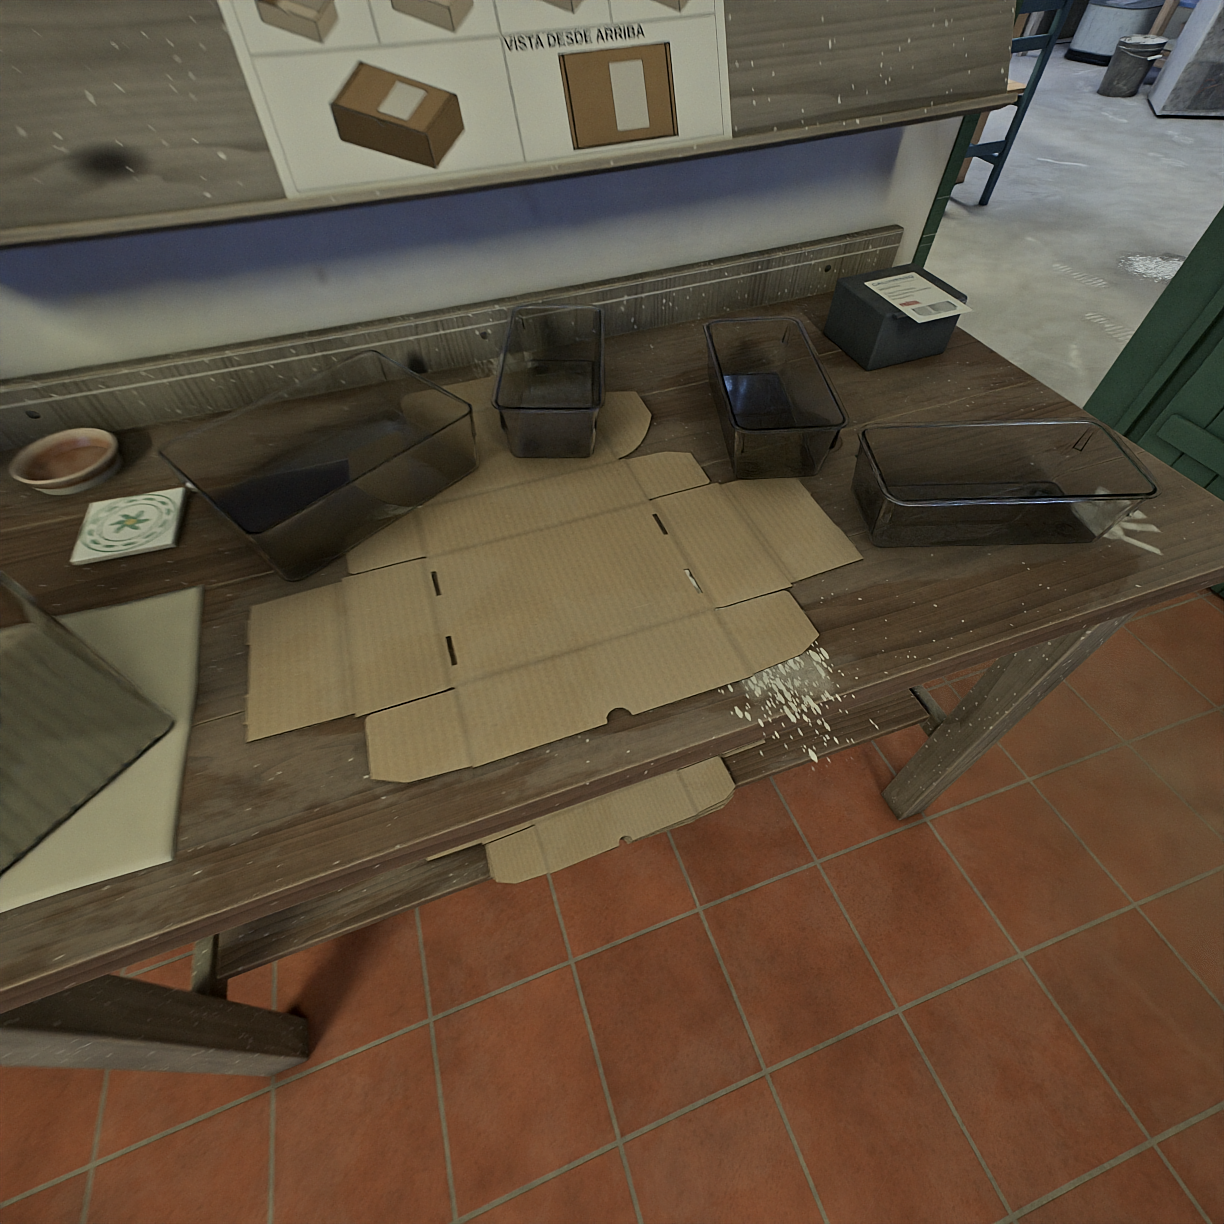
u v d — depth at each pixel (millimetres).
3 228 487
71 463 703
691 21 564
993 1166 919
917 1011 1035
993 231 2991
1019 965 1074
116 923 408
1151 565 583
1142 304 2505
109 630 559
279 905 436
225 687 520
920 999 1045
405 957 1099
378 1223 895
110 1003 641
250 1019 878
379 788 461
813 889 1154
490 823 456
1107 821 1225
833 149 815
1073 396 2127
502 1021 1036
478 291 794
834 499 651
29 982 392
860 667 518
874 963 1078
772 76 599
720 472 683
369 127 525
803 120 621
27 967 394
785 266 890
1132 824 1221
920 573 583
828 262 909
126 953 409
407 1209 902
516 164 564
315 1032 1035
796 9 586
